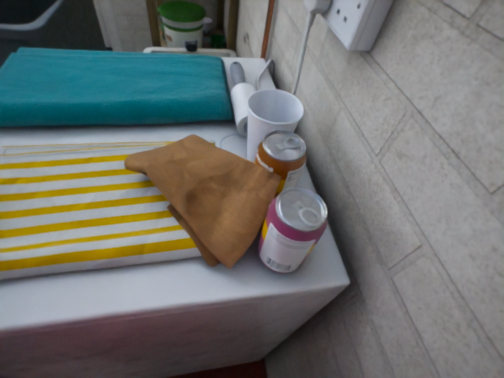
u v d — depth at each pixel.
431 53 0.247
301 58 0.426
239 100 0.512
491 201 0.204
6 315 0.300
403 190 0.290
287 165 0.336
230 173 0.411
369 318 0.363
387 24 0.299
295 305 0.410
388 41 0.299
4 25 0.623
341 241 0.424
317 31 0.459
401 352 0.307
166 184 0.369
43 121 0.458
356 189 0.376
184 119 0.504
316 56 0.469
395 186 0.302
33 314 0.303
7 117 0.445
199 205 0.376
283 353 0.774
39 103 0.453
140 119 0.487
